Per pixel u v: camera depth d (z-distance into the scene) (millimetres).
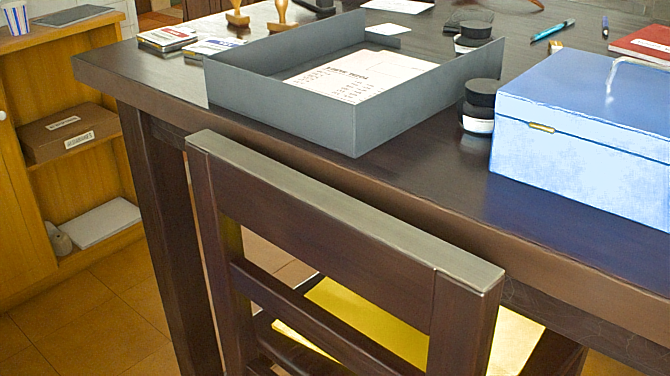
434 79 686
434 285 493
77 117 2057
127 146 1037
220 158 656
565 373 899
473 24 880
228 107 733
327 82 781
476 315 470
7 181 1804
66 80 2094
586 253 475
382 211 594
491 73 796
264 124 695
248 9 1169
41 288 2080
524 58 894
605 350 551
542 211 529
